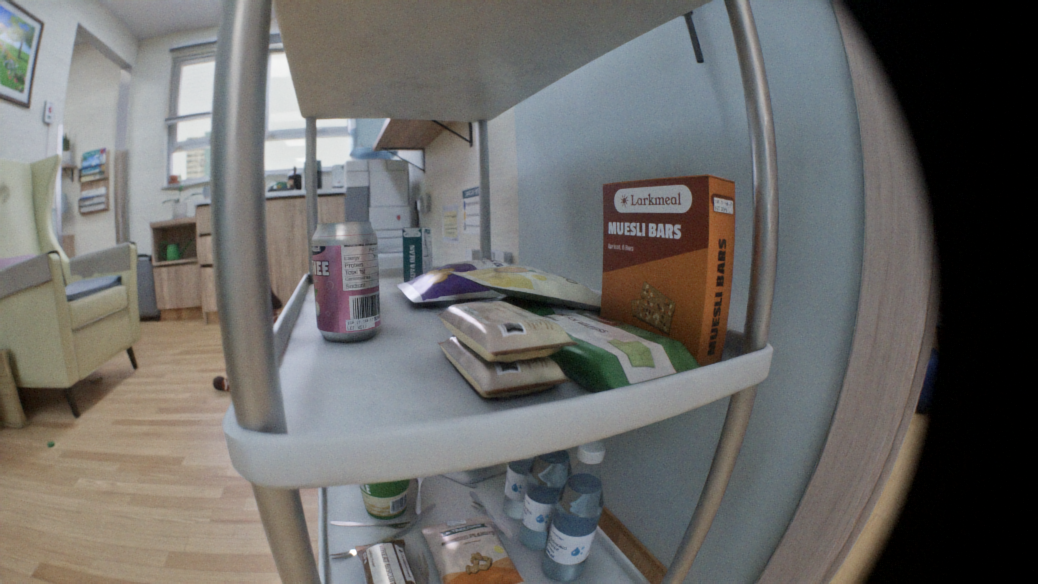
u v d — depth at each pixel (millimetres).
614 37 352
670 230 276
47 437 925
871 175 156
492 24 364
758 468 304
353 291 363
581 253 681
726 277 248
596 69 542
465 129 1222
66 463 815
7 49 952
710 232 235
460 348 282
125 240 2729
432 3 322
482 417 176
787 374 279
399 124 1333
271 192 2490
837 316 217
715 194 230
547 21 343
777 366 293
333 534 544
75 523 598
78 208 2559
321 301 371
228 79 132
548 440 184
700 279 248
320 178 2775
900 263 140
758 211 222
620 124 519
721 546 334
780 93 239
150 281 2661
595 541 483
